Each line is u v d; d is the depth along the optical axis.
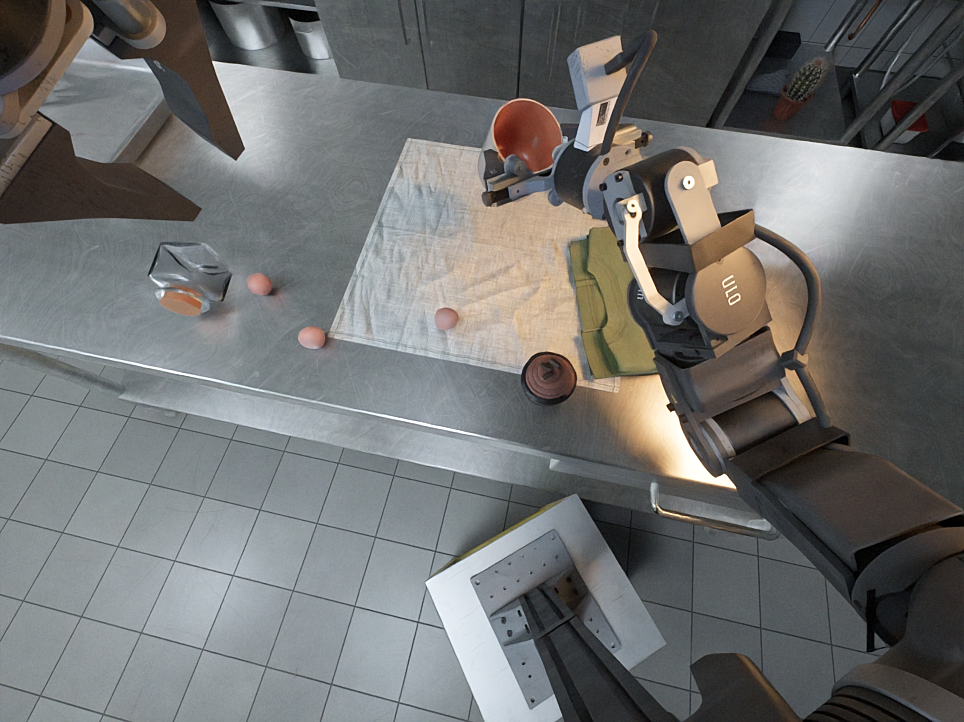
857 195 0.593
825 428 0.287
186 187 0.606
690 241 0.262
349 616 1.167
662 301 0.276
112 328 0.514
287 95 0.686
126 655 1.133
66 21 0.118
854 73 1.836
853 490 0.224
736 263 0.269
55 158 0.142
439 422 0.464
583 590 0.759
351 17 1.521
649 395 0.475
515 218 0.578
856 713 0.148
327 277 0.542
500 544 0.806
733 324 0.276
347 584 1.198
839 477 0.233
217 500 1.292
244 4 1.759
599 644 0.370
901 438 0.454
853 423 0.461
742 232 0.260
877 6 1.673
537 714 0.701
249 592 1.192
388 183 0.607
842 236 0.564
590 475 0.581
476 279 0.538
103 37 0.134
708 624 1.154
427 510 1.277
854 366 0.488
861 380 0.481
